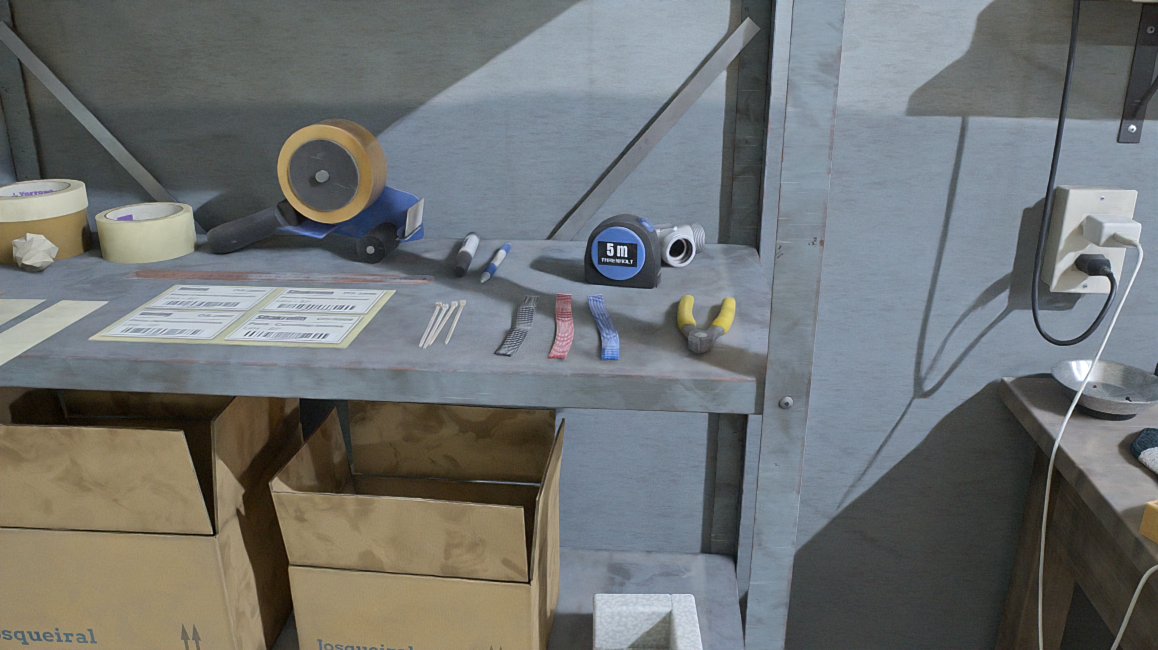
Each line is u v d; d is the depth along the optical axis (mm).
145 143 1075
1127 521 784
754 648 764
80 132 1076
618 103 1016
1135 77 960
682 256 964
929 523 1170
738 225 1043
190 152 1074
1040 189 1012
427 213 1078
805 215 633
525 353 732
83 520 865
